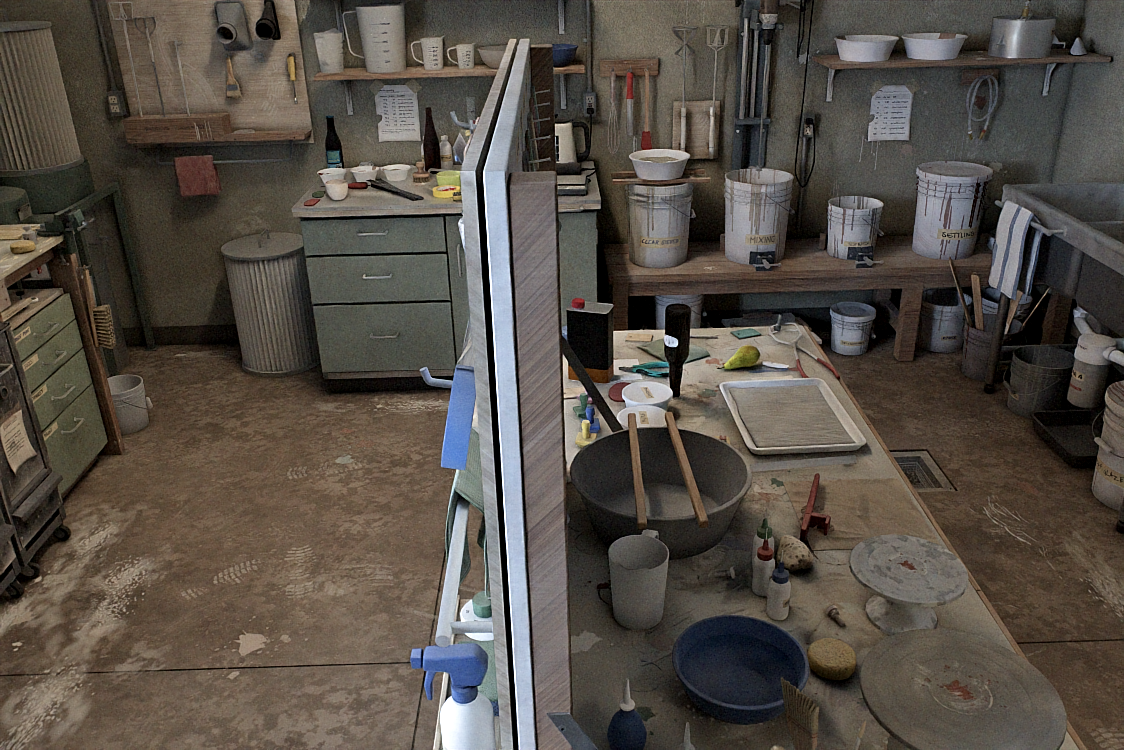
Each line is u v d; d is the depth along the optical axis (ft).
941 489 10.959
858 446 6.649
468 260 2.405
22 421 9.632
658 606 4.985
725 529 5.674
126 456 12.068
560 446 2.642
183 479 11.514
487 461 2.655
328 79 12.979
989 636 4.908
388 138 14.065
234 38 13.011
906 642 4.291
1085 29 13.486
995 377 12.987
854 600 5.197
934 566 4.928
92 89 13.699
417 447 12.100
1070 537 9.991
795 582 5.352
